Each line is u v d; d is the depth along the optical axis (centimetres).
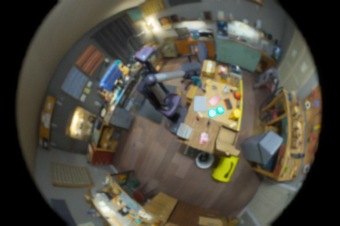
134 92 263.2
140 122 208.8
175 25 175.2
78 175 55.6
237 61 150.9
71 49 51.4
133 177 153.4
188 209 69.3
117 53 159.5
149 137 184.7
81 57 82.0
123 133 215.2
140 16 142.5
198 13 107.9
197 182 112.4
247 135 110.8
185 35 189.1
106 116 158.0
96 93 153.6
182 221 38.9
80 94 109.9
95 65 122.5
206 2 64.4
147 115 209.6
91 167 112.2
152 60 219.8
